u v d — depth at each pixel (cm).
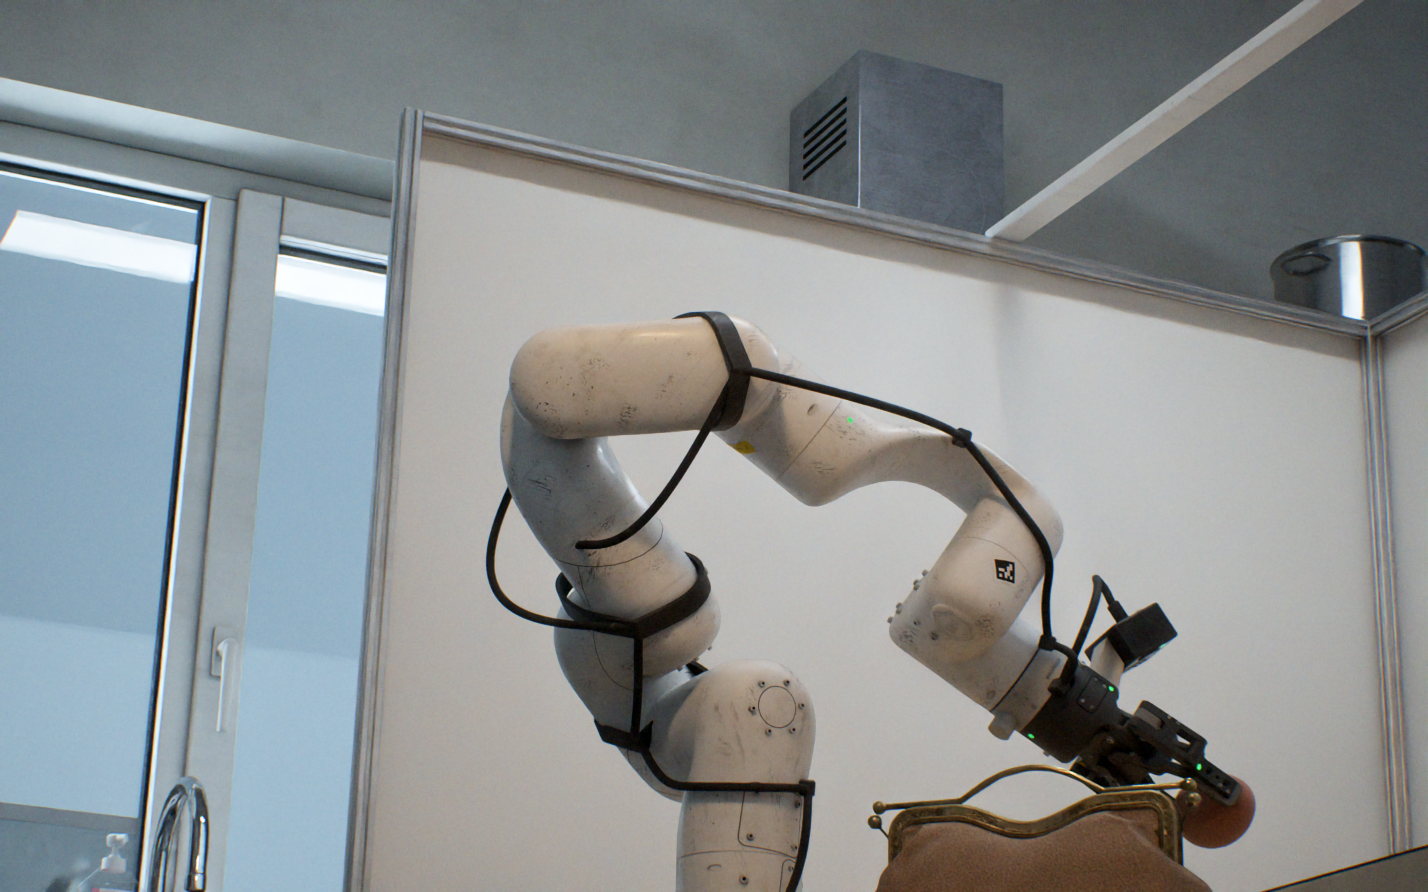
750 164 427.0
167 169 400.1
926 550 311.0
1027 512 217.5
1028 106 452.9
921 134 412.9
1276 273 446.2
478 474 290.8
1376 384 343.8
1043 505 218.4
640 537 213.9
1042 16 459.8
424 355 292.3
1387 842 325.3
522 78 414.8
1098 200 453.0
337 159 401.5
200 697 376.2
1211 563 326.9
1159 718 217.3
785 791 211.5
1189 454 330.4
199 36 394.8
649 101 422.8
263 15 400.0
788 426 212.6
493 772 281.4
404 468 287.5
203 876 328.6
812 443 212.7
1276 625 328.1
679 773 219.3
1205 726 319.5
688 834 212.2
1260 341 340.2
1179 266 455.8
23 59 382.6
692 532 299.3
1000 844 187.2
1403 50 491.5
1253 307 338.7
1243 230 463.8
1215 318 338.3
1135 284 332.3
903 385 316.4
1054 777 309.0
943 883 186.7
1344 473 339.4
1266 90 475.3
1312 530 334.7
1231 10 477.6
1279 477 335.0
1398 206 479.8
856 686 302.0
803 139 426.2
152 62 390.5
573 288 302.3
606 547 210.5
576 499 213.1
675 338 206.3
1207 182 463.7
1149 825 185.5
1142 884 181.5
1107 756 221.2
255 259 399.1
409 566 284.4
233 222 401.9
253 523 386.9
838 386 312.7
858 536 307.8
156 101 389.0
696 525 299.7
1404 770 327.0
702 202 312.5
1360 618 333.7
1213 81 288.2
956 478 220.6
